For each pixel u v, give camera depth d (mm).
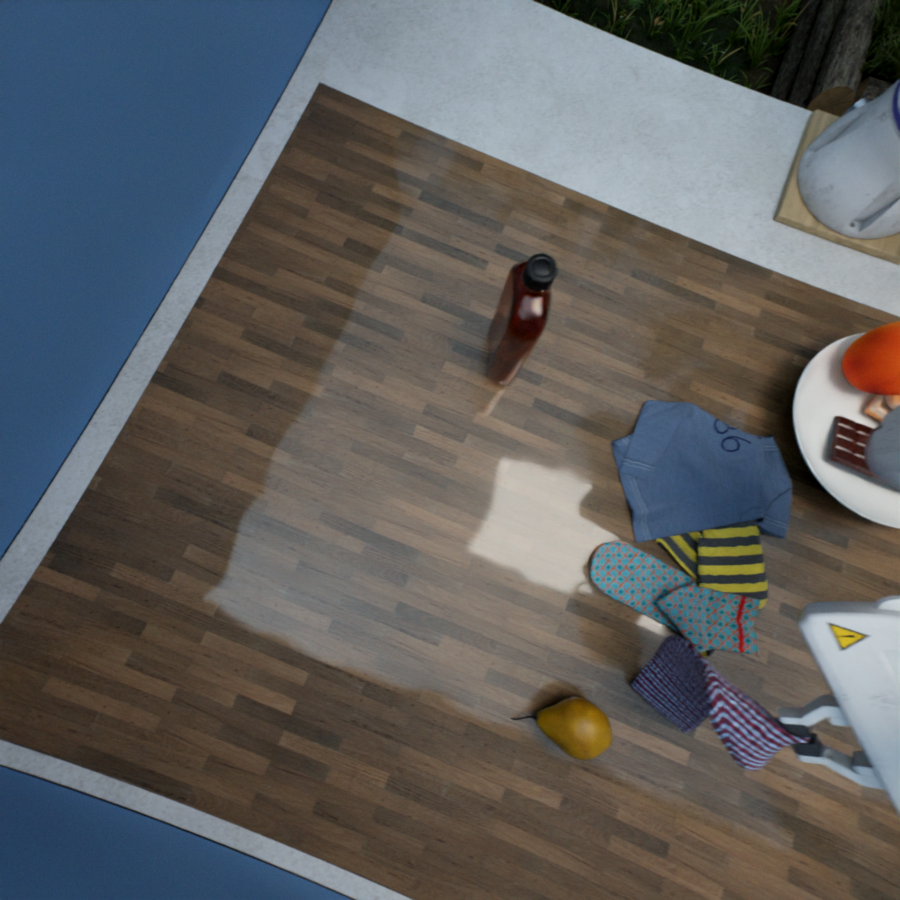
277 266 628
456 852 517
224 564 552
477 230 662
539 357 633
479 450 603
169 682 525
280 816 510
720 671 575
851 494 611
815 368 628
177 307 607
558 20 741
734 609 577
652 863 531
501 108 704
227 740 519
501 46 724
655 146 713
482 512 588
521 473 601
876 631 330
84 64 421
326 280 629
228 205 639
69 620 529
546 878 519
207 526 559
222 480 570
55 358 496
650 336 652
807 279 690
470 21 727
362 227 648
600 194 690
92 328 523
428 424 604
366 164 667
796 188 702
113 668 523
